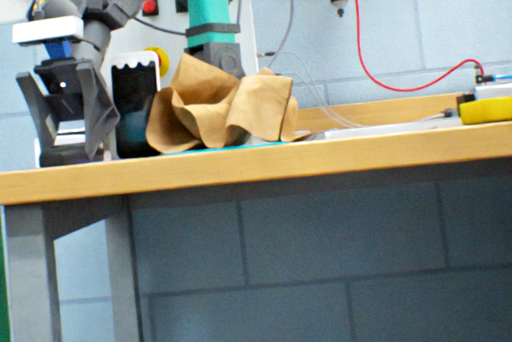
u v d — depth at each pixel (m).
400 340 1.692
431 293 1.693
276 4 1.773
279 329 1.717
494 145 0.982
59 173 1.030
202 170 1.013
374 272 1.708
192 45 1.343
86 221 1.355
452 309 1.687
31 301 1.066
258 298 1.726
